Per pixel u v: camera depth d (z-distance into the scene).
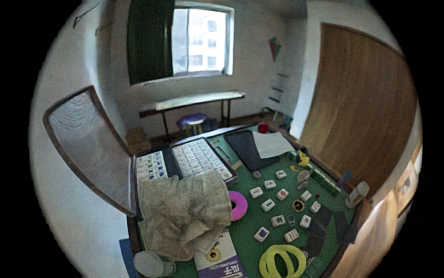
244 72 2.109
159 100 1.633
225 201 0.341
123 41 0.871
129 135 1.359
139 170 0.389
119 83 1.160
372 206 0.632
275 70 2.439
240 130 0.769
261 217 0.328
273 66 2.351
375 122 0.679
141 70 1.192
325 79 1.226
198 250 0.223
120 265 0.254
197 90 1.872
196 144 0.585
